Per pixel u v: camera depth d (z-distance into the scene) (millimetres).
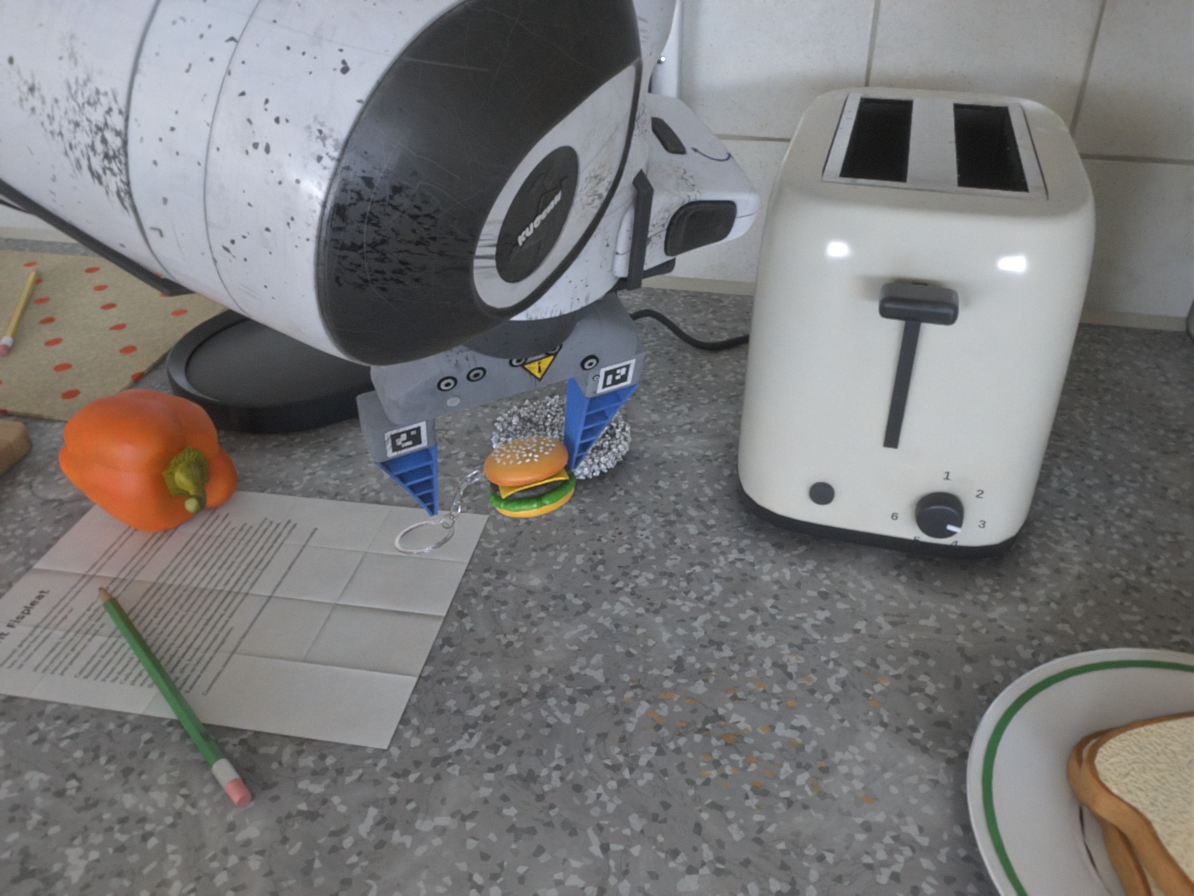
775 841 373
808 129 535
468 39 175
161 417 509
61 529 544
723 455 599
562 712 428
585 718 425
